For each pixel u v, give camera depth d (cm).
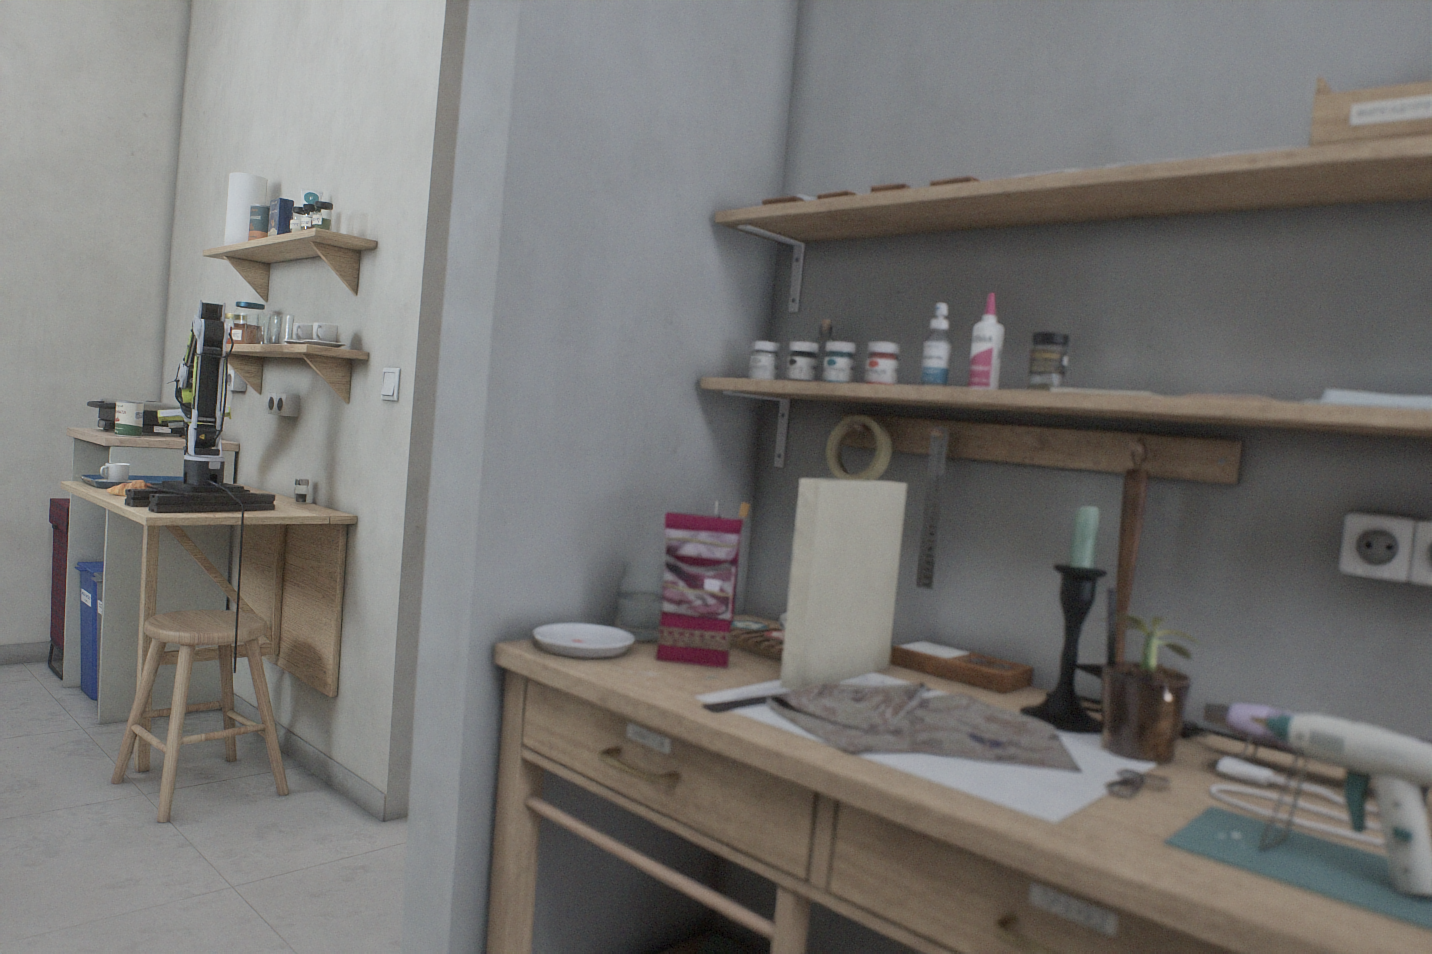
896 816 83.8
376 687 247.1
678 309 144.9
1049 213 121.7
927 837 84.0
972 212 125.1
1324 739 73.3
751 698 108.7
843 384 129.6
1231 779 94.4
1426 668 98.0
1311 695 105.3
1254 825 81.6
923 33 141.0
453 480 127.2
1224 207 110.4
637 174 136.4
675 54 139.1
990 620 132.2
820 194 139.8
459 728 125.2
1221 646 112.0
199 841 221.5
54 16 327.7
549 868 137.7
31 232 330.7
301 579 273.4
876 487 122.4
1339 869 73.3
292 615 277.1
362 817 244.3
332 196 270.5
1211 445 111.5
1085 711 109.4
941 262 138.5
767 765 93.8
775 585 158.1
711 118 145.7
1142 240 119.1
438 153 235.2
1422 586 98.4
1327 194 100.9
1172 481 116.2
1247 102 110.9
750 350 157.4
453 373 127.7
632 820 148.9
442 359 129.7
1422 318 98.9
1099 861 72.4
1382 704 100.6
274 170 298.9
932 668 128.6
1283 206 107.3
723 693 110.6
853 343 148.6
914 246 141.6
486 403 122.4
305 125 284.3
